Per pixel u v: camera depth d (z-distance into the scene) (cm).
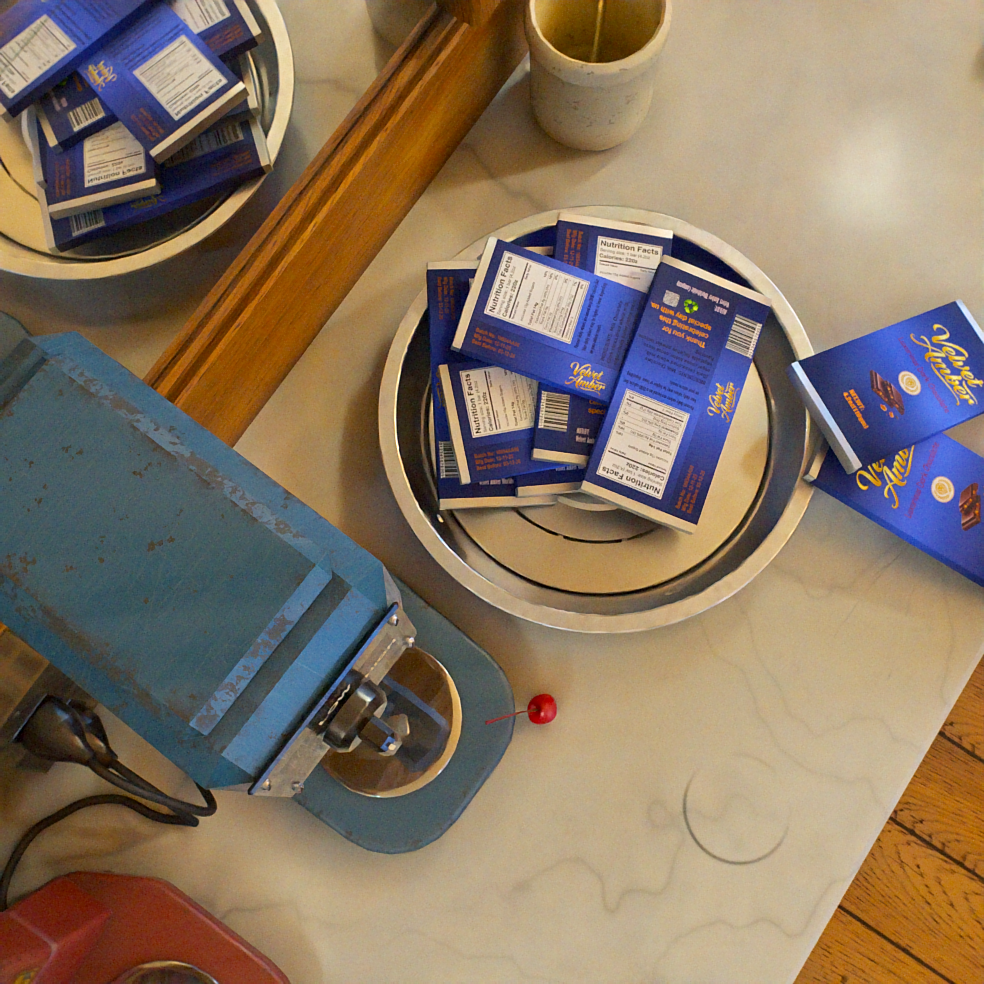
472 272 86.4
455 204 93.8
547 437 82.5
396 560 87.0
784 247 92.1
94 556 37.7
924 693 83.6
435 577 86.6
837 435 80.5
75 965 76.9
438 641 82.9
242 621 37.1
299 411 90.0
